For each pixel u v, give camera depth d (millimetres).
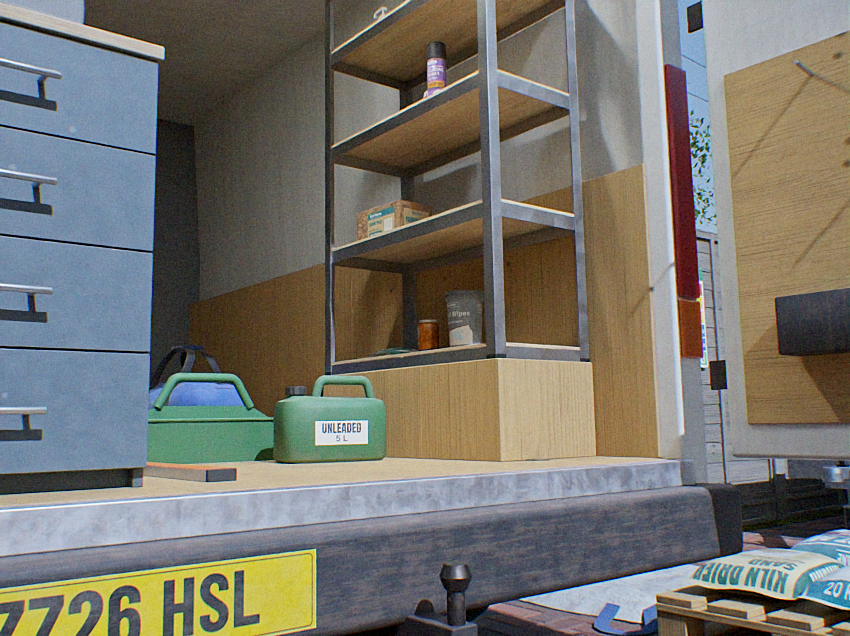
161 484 1364
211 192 4293
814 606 2205
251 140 3932
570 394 2085
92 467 1249
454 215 2115
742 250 1839
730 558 2405
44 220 1247
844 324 1575
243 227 3999
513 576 1424
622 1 2208
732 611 2197
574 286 2224
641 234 2061
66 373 1241
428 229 2198
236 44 3525
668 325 1991
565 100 2227
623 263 2099
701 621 2352
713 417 4875
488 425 1953
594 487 1685
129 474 1317
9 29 1247
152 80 1381
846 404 1644
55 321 1240
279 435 2021
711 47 1946
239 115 4034
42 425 1212
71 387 1244
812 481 5514
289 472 1641
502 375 1945
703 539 1780
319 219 3439
